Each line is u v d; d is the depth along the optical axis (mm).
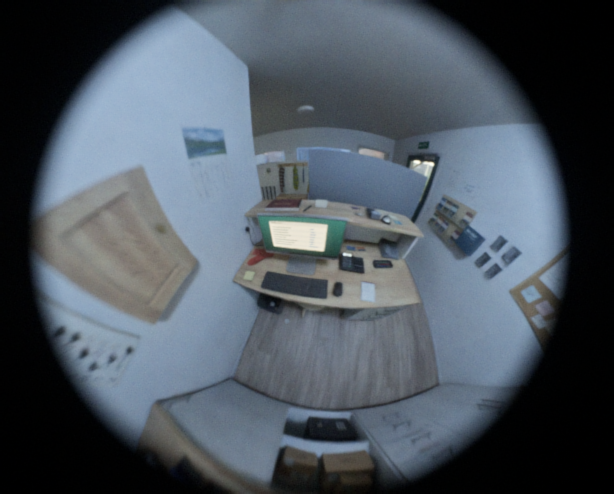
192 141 225
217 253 573
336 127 1658
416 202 671
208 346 357
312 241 607
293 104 806
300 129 1899
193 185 333
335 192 917
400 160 1440
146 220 126
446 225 614
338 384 413
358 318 850
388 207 836
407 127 651
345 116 1048
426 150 660
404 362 367
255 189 886
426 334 476
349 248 904
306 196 2967
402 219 681
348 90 408
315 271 748
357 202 917
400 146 1268
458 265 402
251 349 733
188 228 357
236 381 395
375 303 506
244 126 479
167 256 212
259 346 775
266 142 2257
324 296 582
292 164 2626
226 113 292
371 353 603
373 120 912
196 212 391
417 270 1149
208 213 471
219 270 590
